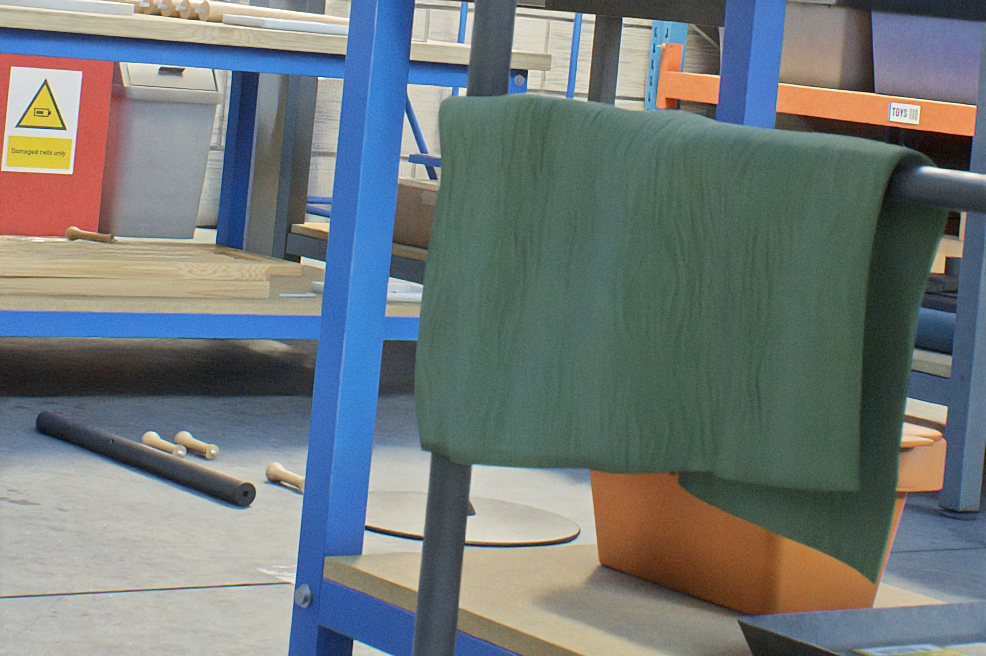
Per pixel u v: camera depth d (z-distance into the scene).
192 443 4.180
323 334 2.416
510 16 1.686
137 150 7.513
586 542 3.775
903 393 1.427
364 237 2.396
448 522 1.681
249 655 2.955
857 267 1.406
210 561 3.415
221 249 5.279
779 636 2.106
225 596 3.228
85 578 3.252
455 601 1.686
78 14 4.356
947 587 3.702
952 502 4.256
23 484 3.803
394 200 2.412
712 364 1.507
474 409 1.626
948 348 4.459
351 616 2.351
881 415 1.451
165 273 4.576
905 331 1.437
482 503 3.943
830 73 8.334
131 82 7.498
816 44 8.378
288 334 4.649
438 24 8.460
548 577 2.388
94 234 5.332
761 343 1.459
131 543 3.478
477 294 1.629
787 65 8.477
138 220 7.539
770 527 1.494
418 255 5.399
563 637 2.163
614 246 1.534
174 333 4.522
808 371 1.417
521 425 1.599
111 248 4.728
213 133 8.022
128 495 3.796
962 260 4.278
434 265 1.680
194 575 3.326
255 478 4.022
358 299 2.396
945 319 4.468
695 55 9.059
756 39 2.645
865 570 1.439
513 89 4.894
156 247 4.819
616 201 1.541
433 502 1.684
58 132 7.227
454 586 1.685
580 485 4.230
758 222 1.463
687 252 1.514
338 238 2.409
